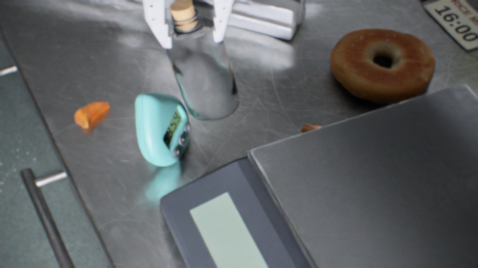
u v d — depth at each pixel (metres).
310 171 0.532
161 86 0.664
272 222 0.523
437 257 0.491
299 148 0.544
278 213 0.527
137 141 0.626
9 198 1.564
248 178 0.545
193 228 0.536
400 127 0.558
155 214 0.582
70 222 1.530
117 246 0.564
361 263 0.487
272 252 0.511
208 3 0.707
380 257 0.490
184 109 0.605
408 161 0.539
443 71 0.679
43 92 0.658
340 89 0.664
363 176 0.530
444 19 0.718
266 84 0.667
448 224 0.506
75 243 1.500
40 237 1.508
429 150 0.545
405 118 0.563
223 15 0.491
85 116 0.629
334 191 0.522
